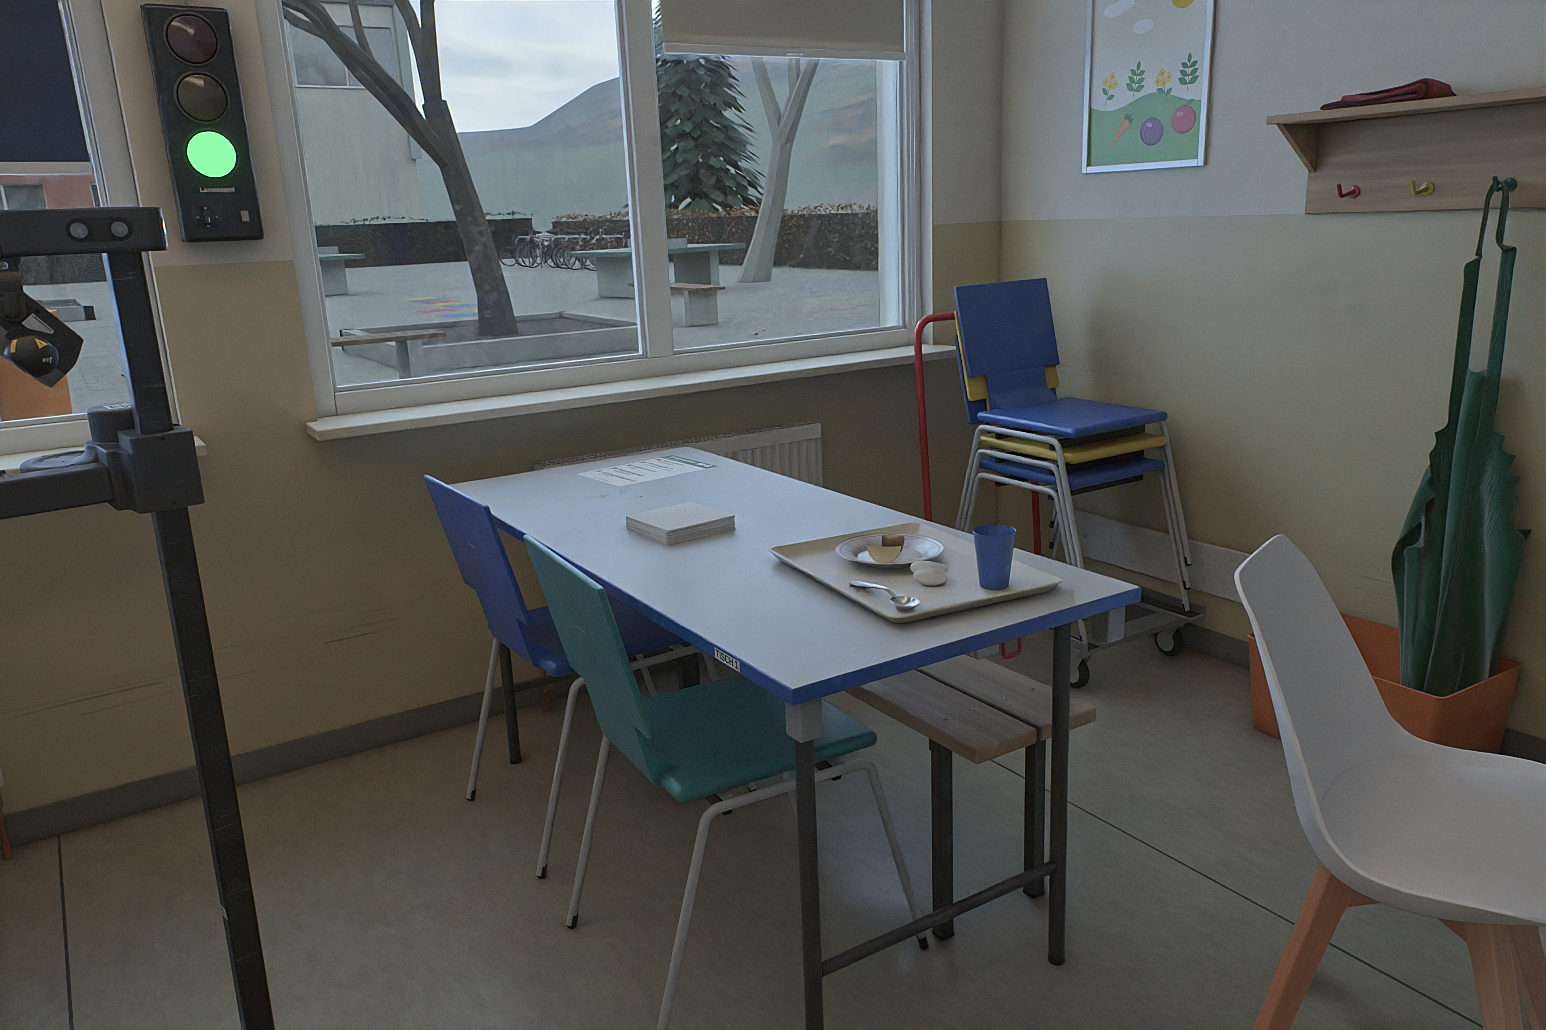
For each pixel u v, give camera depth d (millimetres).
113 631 2786
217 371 2796
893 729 3148
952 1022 2028
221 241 2704
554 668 2469
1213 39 3208
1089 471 3347
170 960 2303
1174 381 3503
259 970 1686
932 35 3707
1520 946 1834
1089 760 2934
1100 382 3748
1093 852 2527
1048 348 3708
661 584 2069
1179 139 3347
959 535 2292
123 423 1519
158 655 2848
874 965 2185
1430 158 2763
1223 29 3178
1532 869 1625
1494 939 1632
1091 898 2365
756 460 3543
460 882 2516
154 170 2651
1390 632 3035
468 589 3234
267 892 2516
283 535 2947
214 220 2679
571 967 2218
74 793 2811
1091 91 3583
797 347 3732
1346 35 2901
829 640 1770
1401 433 2948
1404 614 2930
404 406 3104
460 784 2949
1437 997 2053
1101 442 3374
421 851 2646
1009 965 2170
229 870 1634
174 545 1516
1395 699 2700
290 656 3014
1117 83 3497
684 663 3049
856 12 3589
